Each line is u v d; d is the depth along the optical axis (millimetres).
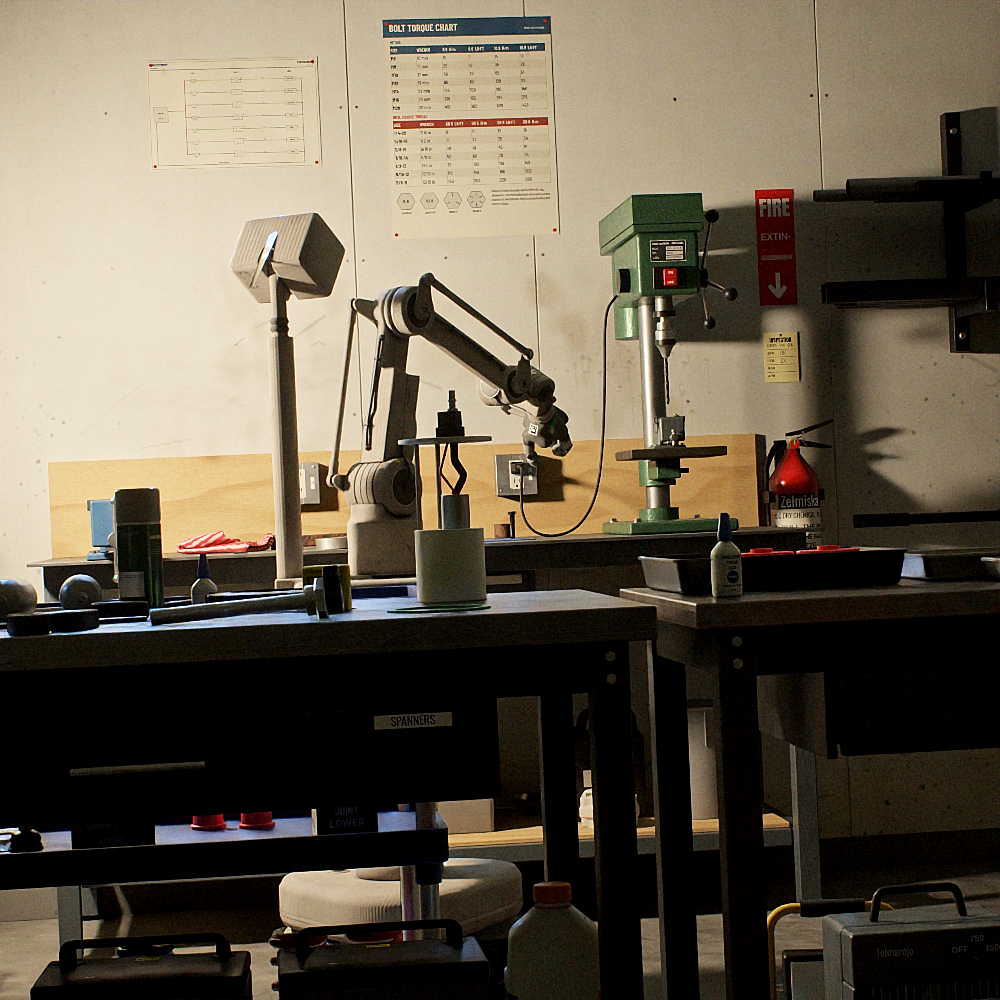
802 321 6005
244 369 5850
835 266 6015
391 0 5895
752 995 2711
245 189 5852
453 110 5908
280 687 2659
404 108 5895
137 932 5544
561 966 2838
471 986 2880
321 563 5239
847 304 5861
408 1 5899
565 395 5937
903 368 6033
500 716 5915
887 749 2730
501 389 4868
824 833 6004
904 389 6033
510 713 5918
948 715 2738
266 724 2657
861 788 6015
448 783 2679
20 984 4976
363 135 5885
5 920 5775
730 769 2710
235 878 5269
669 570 2986
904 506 6032
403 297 4631
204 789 2649
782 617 2687
